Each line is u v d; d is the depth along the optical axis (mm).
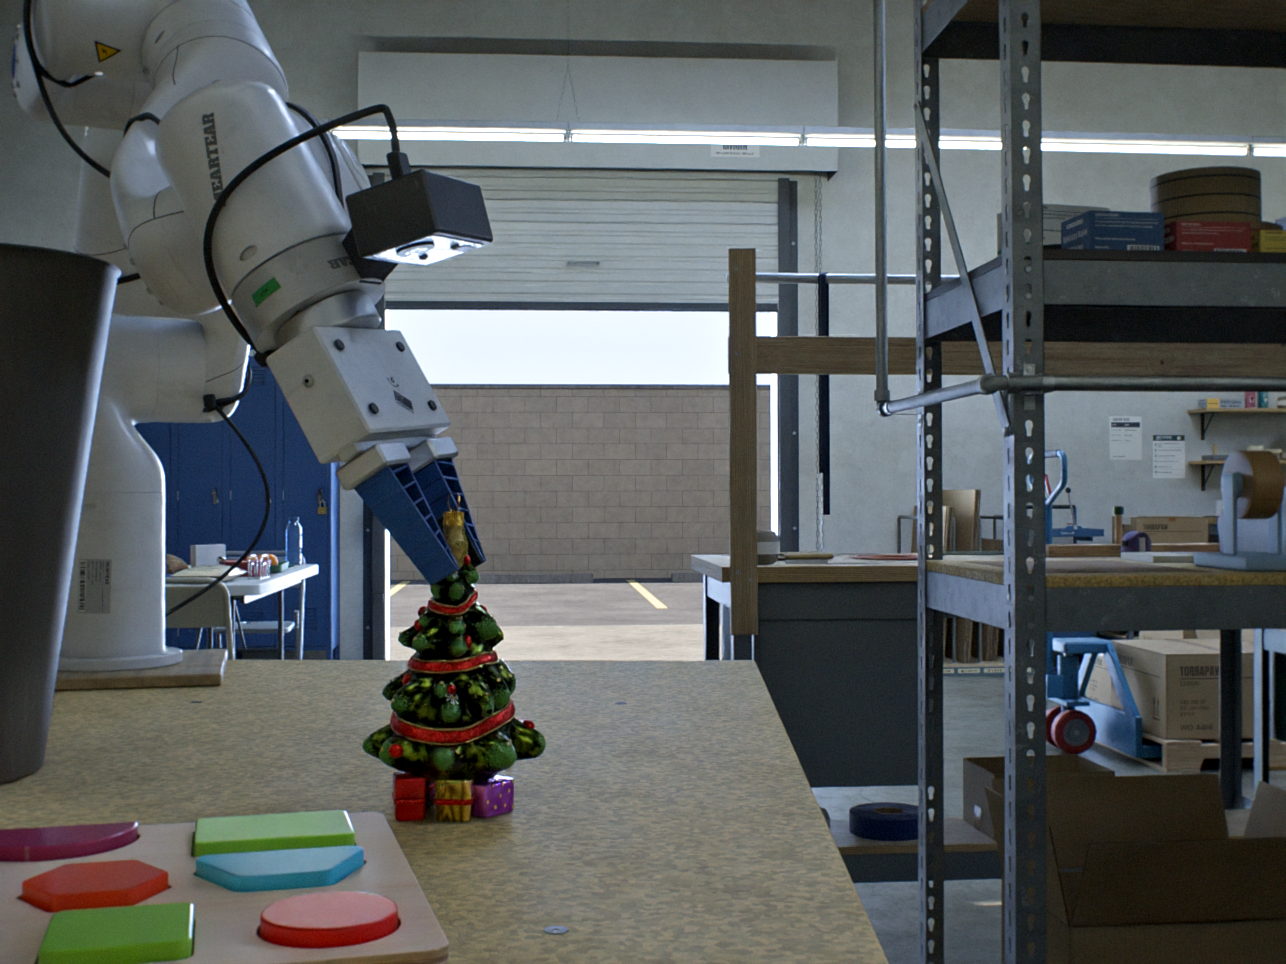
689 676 1277
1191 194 2290
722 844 665
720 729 990
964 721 6672
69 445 808
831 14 9078
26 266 764
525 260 8835
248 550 1419
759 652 3399
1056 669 8537
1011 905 1985
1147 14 2433
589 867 625
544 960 500
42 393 782
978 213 9134
